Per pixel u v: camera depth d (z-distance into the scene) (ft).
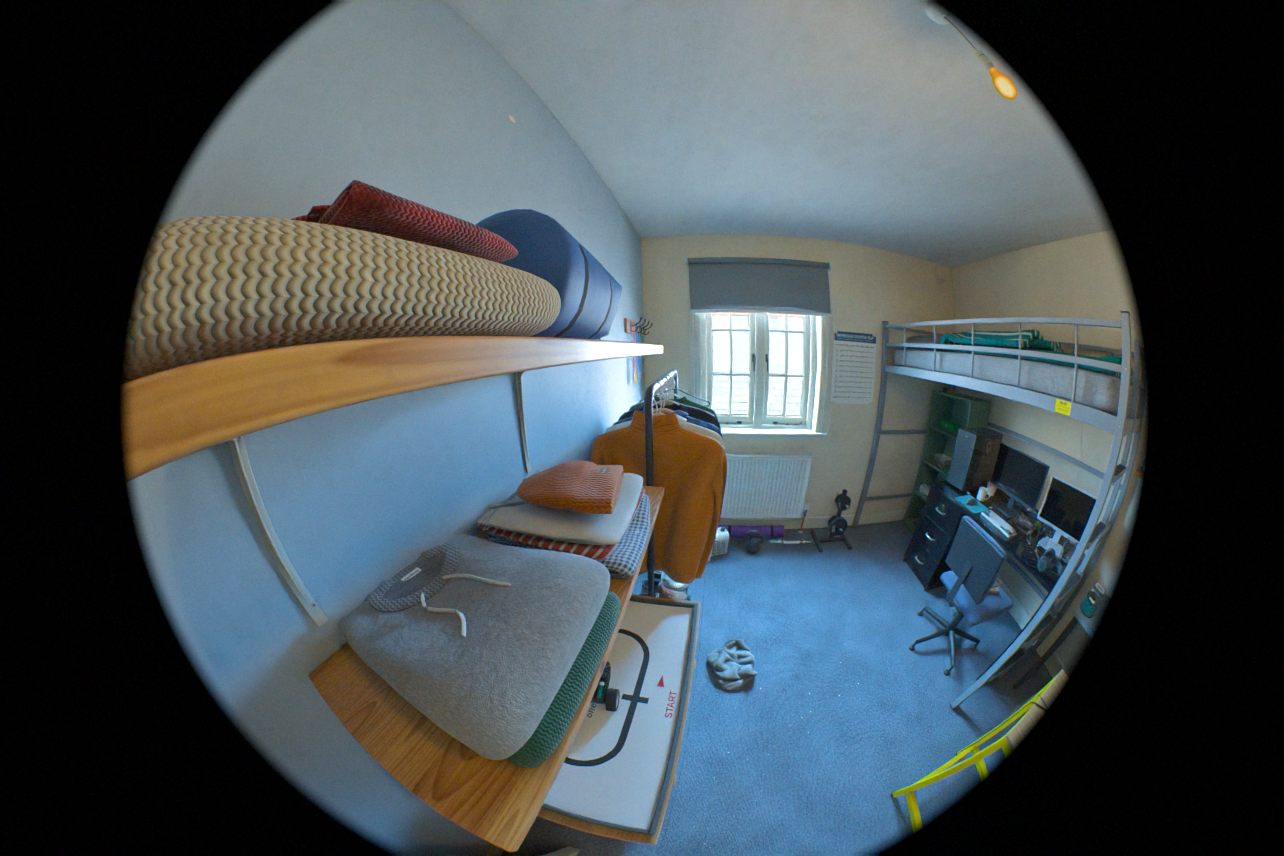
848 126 1.673
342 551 0.762
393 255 0.221
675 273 6.752
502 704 0.426
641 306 6.926
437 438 1.467
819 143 2.223
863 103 1.177
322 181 0.460
